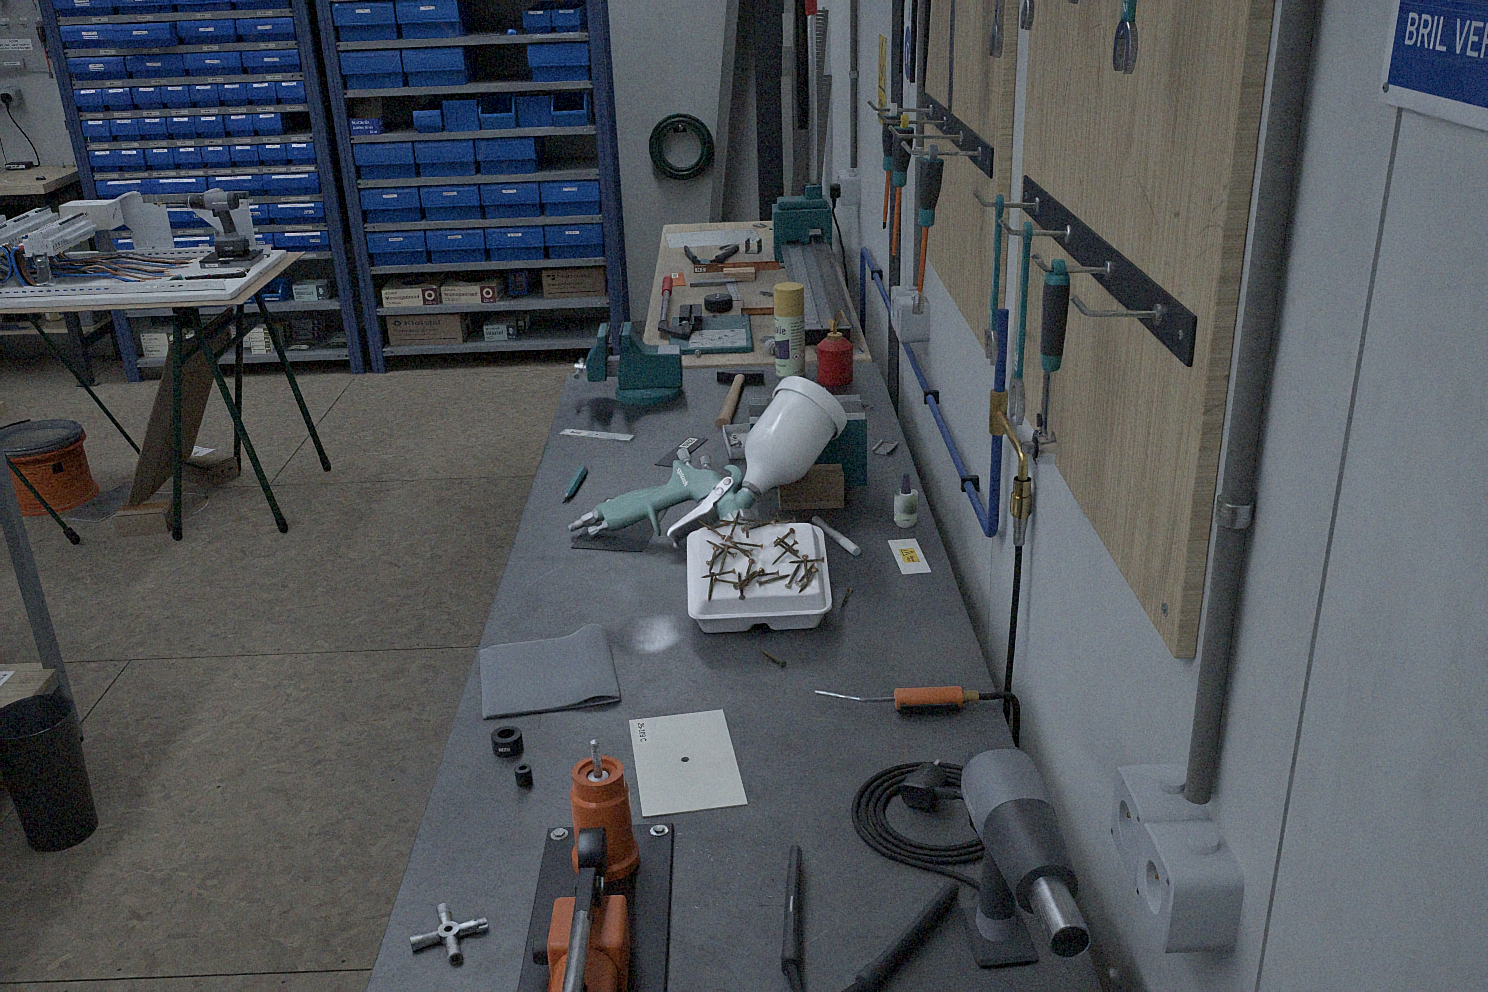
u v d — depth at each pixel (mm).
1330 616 826
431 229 5666
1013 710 1681
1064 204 1371
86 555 4258
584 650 1804
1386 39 729
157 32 5234
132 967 2540
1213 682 993
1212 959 1064
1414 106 695
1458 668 680
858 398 2374
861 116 3560
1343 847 820
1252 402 902
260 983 2489
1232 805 1007
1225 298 954
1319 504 835
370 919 2640
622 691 1737
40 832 2845
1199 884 988
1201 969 1091
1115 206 1190
